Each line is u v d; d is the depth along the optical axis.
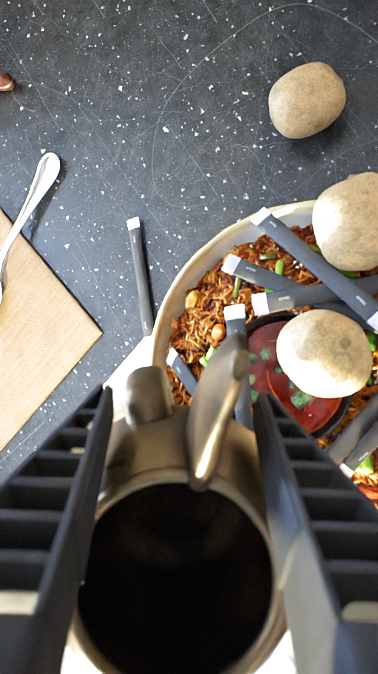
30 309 0.412
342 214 0.214
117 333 0.377
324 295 0.234
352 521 0.103
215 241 0.282
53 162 0.401
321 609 0.078
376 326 0.211
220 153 0.343
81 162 0.396
